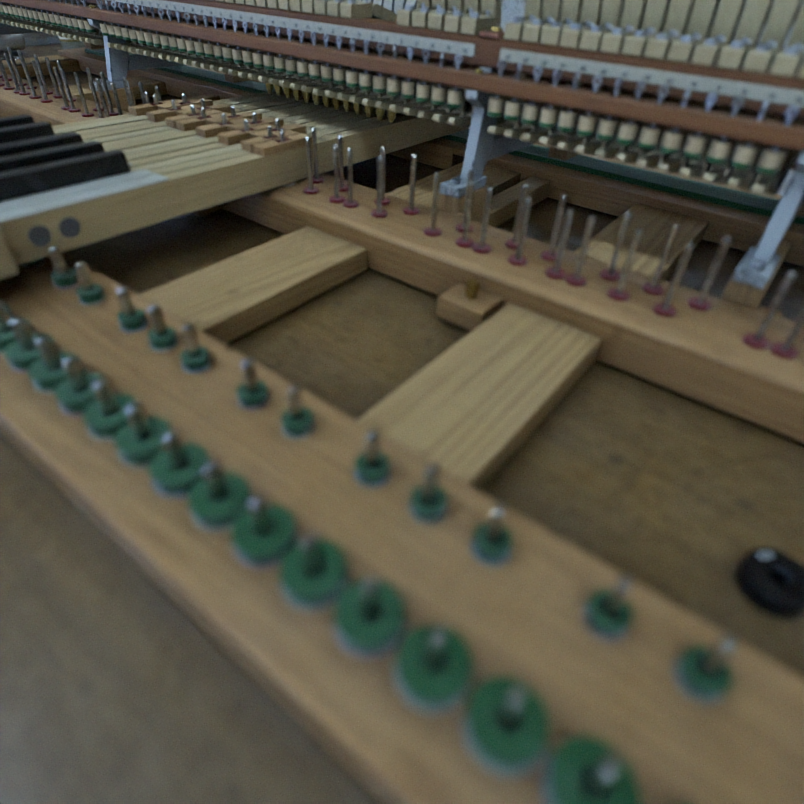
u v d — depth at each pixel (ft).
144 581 0.667
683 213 1.497
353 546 0.621
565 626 0.556
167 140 1.395
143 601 0.647
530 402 0.856
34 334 0.909
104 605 0.641
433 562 0.608
